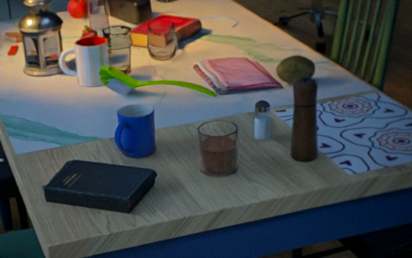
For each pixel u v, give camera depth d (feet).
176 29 8.084
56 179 5.451
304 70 6.866
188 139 6.150
